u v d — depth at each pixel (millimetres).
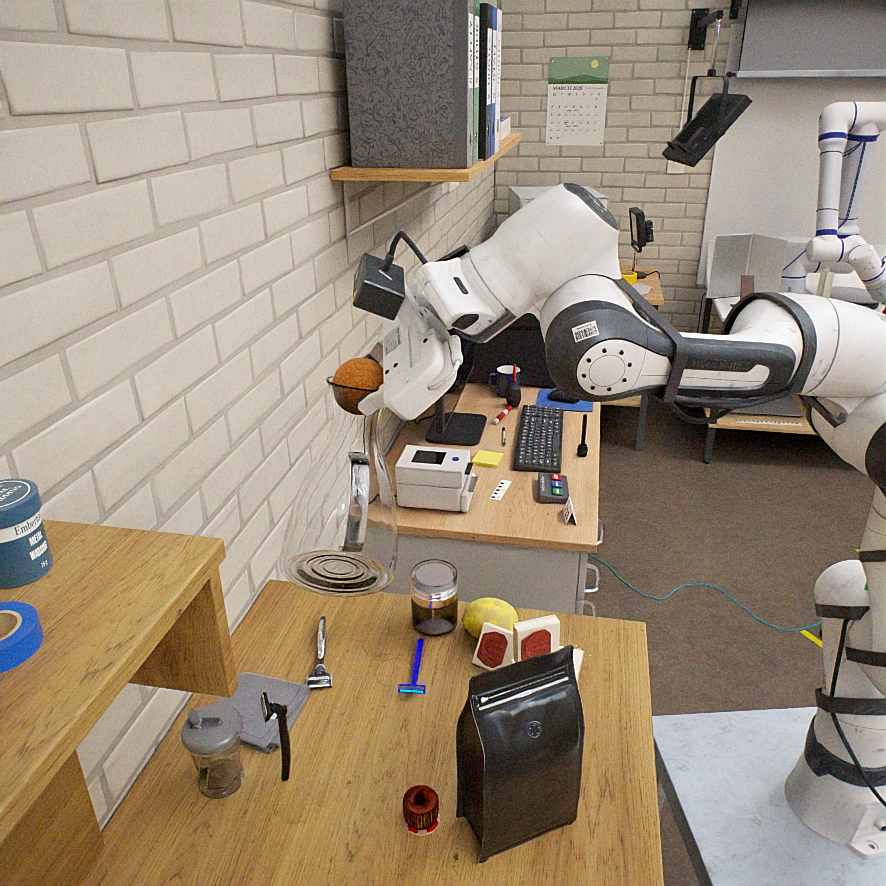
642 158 3977
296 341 1510
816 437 4023
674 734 1306
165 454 1059
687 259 4148
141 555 673
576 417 2490
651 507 3396
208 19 1085
